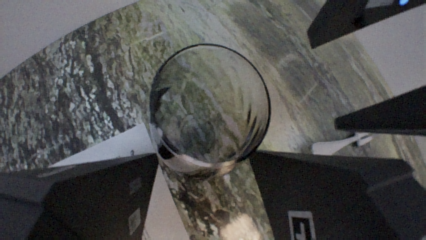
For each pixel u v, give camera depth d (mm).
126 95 179
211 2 251
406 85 264
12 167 127
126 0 211
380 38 279
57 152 145
